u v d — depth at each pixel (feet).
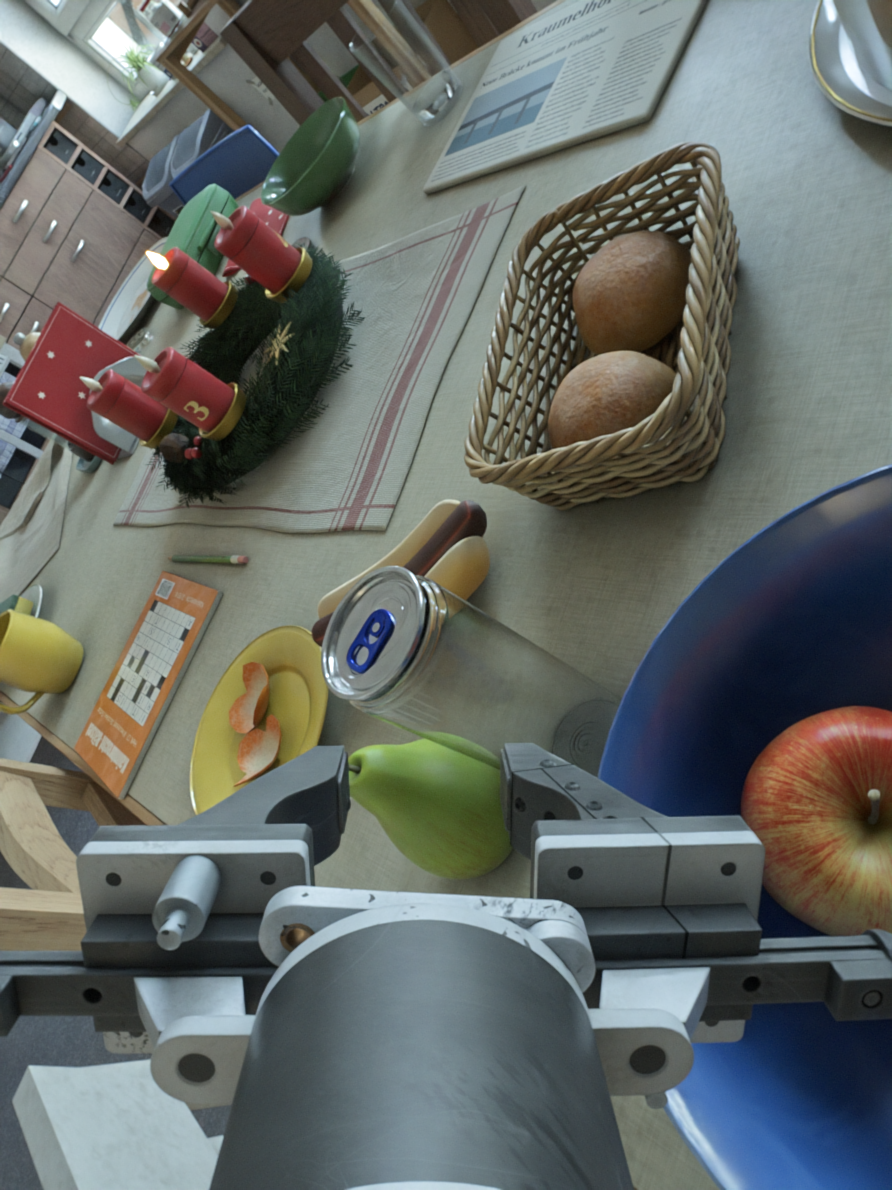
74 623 3.284
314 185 3.059
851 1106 0.775
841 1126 0.756
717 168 1.358
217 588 2.497
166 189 11.376
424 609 0.932
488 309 2.084
